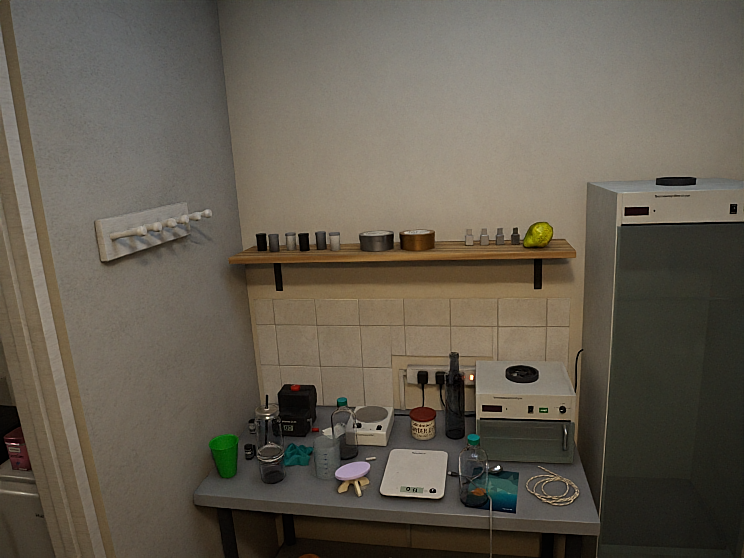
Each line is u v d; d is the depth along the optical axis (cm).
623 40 147.7
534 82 154.8
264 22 165.3
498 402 148.6
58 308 103.0
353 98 165.8
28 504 150.9
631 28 146.6
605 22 147.5
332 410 189.1
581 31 149.2
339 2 159.8
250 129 174.3
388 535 201.6
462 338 176.9
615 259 127.5
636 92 150.2
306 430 173.0
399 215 171.8
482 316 173.9
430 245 159.0
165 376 137.6
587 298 160.3
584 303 165.0
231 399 174.6
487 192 164.9
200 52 156.4
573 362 172.3
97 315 112.7
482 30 154.2
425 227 171.1
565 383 151.6
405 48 159.4
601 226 140.8
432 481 142.2
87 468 111.4
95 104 112.3
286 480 149.4
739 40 141.9
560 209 161.9
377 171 169.8
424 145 165.1
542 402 146.2
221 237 169.3
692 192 120.7
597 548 146.5
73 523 108.5
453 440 165.0
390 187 170.2
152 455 131.1
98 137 113.3
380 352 183.6
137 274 126.7
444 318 176.5
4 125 89.6
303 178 174.9
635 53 147.9
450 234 170.1
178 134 144.8
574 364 172.4
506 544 192.9
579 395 173.9
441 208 168.7
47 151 99.2
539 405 146.5
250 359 189.8
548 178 160.5
